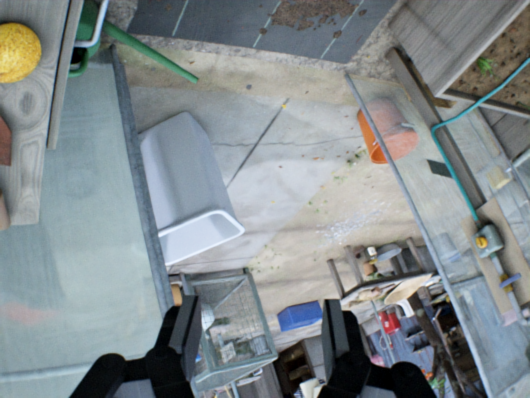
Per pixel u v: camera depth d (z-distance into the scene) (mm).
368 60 1924
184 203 1690
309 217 3327
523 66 1591
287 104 2045
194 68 1666
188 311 189
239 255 3582
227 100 1894
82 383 147
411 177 3256
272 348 3581
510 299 1409
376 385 155
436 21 1537
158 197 1738
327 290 5675
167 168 1776
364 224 3854
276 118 2116
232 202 2741
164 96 1750
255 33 1597
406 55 1963
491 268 1515
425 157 3019
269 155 2392
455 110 2554
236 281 4164
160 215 1704
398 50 1888
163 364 158
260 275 4223
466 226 1607
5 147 549
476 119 2740
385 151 1793
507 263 1457
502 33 1403
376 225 3982
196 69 1674
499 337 8896
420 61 1624
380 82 2097
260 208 2935
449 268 5224
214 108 1914
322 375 8727
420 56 1621
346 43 1784
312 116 2190
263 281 4430
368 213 3643
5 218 666
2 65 410
